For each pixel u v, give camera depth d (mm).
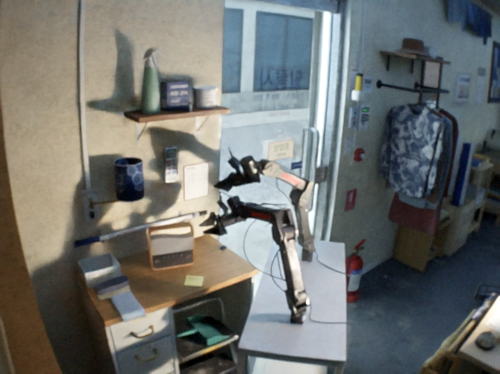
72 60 1373
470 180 4431
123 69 1523
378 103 2698
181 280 1628
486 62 4020
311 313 1559
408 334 2474
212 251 1881
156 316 1486
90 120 1497
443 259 3475
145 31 1529
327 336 1418
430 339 2400
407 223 2970
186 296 1529
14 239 732
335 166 2613
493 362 1049
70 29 1326
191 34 1667
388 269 3330
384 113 2781
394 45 2649
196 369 1900
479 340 1139
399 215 3011
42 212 1462
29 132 1343
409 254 3367
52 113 1384
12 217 719
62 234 1545
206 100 1664
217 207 2048
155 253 1660
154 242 1641
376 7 2409
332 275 1842
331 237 2784
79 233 1597
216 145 1933
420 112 2482
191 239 1711
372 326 2585
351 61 2389
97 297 1443
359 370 2169
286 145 2319
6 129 1277
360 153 2672
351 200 2805
